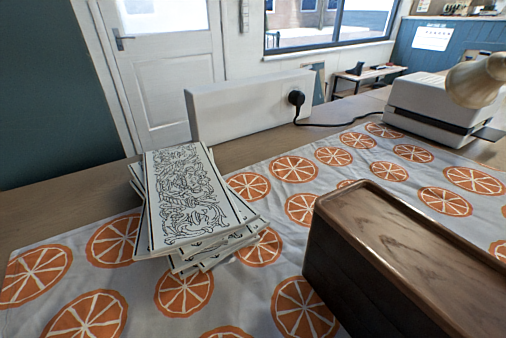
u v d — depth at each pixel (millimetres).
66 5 452
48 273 316
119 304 282
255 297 289
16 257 336
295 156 549
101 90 542
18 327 265
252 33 2408
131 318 270
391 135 633
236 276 311
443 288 175
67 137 549
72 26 469
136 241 316
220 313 274
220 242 317
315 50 2941
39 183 474
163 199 359
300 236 363
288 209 410
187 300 286
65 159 568
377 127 673
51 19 450
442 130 574
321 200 245
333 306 263
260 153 562
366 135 633
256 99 598
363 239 211
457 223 382
